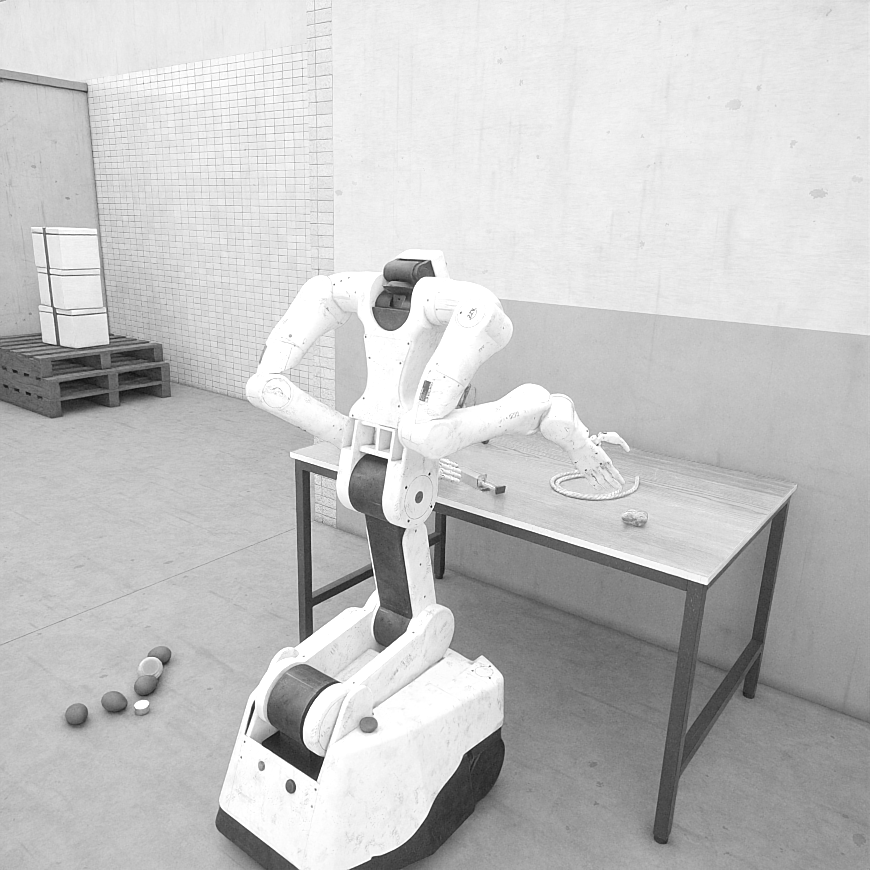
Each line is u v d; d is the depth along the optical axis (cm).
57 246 555.2
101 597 293.9
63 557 326.8
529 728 225.1
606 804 196.3
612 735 223.1
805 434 226.3
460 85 273.3
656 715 232.9
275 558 332.1
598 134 245.8
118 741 214.1
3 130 616.8
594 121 245.7
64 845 178.5
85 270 571.1
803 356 222.0
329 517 368.6
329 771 158.6
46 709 226.9
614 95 239.9
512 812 192.7
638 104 235.9
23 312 657.7
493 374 291.2
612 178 246.0
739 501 207.1
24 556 326.6
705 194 229.3
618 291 252.9
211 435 514.9
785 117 211.8
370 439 177.8
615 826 189.2
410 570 181.0
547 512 194.9
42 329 594.4
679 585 166.6
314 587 307.1
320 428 180.9
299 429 536.2
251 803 170.2
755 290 226.3
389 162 300.3
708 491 214.3
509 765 209.4
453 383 148.4
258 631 273.2
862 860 181.2
